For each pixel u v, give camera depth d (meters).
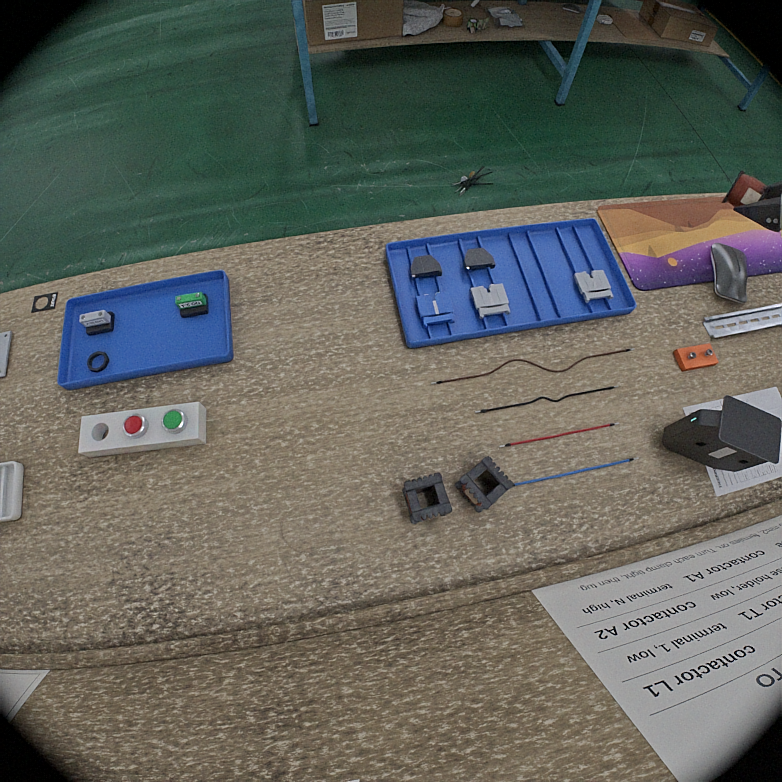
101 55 2.136
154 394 0.562
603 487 0.532
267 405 0.560
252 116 1.903
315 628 0.441
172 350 0.582
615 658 0.343
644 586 0.429
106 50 2.155
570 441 0.552
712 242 0.677
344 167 1.787
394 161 1.806
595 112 1.981
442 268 0.639
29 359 0.576
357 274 0.636
